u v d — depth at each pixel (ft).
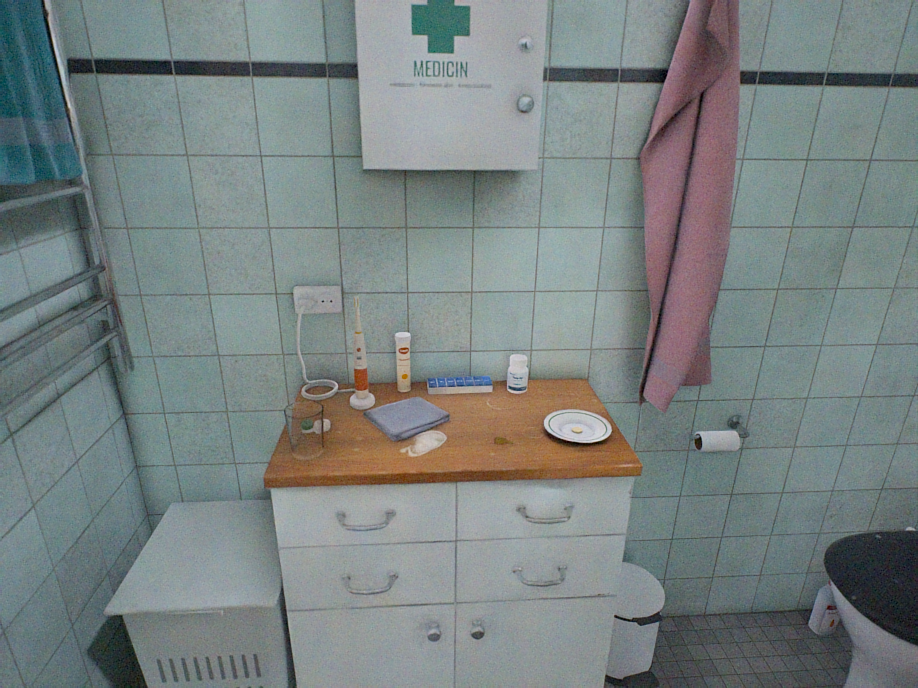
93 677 4.210
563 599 4.087
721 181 3.829
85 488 4.153
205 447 4.865
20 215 3.514
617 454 3.763
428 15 3.348
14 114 2.939
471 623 4.110
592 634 4.235
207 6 3.684
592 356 4.805
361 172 4.128
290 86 3.889
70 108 3.560
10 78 2.997
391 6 3.319
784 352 4.920
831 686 5.279
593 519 3.839
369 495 3.642
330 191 4.162
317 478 3.522
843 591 4.396
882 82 4.151
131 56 3.757
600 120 4.111
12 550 3.395
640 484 5.329
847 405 5.166
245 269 4.328
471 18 3.370
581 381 4.804
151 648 3.958
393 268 4.406
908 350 4.999
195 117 3.918
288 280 4.383
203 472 4.954
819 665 5.481
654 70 4.015
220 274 4.329
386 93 3.487
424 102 3.521
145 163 4.004
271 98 3.908
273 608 3.930
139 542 4.944
